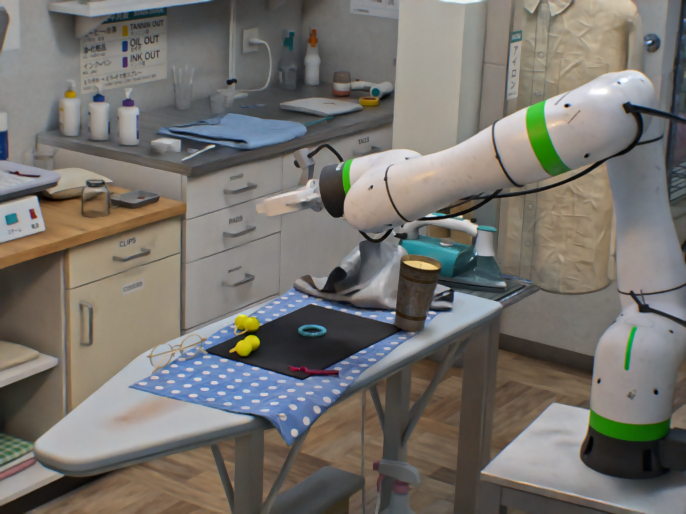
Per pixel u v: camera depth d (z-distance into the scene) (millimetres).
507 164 2429
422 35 3238
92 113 4328
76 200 4088
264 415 2478
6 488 3849
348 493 3163
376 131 4894
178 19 4863
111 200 4052
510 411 4723
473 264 3293
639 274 2575
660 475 2481
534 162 2409
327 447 4405
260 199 4431
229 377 2637
